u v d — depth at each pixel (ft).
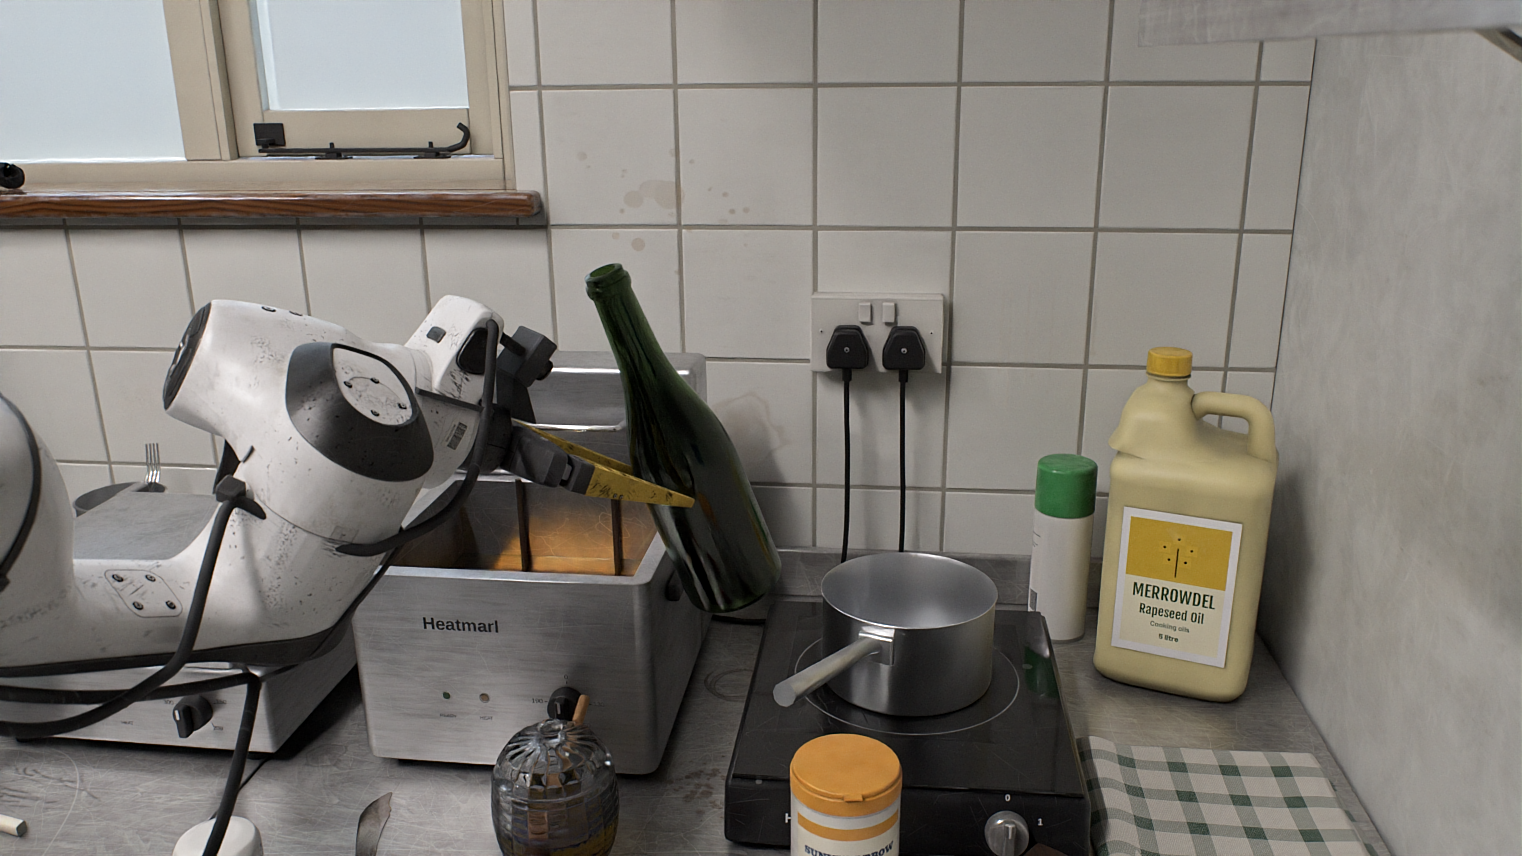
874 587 3.724
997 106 4.003
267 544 2.068
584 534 3.970
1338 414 3.565
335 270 4.478
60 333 4.707
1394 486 3.144
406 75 4.732
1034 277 4.168
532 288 4.406
